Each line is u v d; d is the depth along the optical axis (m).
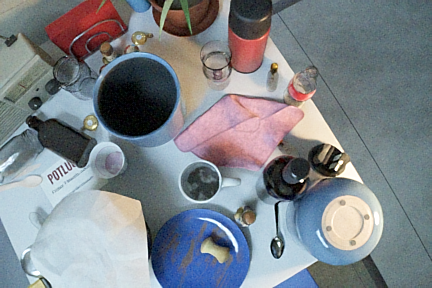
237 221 0.697
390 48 1.535
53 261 0.566
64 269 0.562
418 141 1.458
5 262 1.028
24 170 0.770
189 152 0.758
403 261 1.379
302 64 1.544
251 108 0.758
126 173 0.758
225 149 0.743
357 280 1.379
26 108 0.747
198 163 0.687
